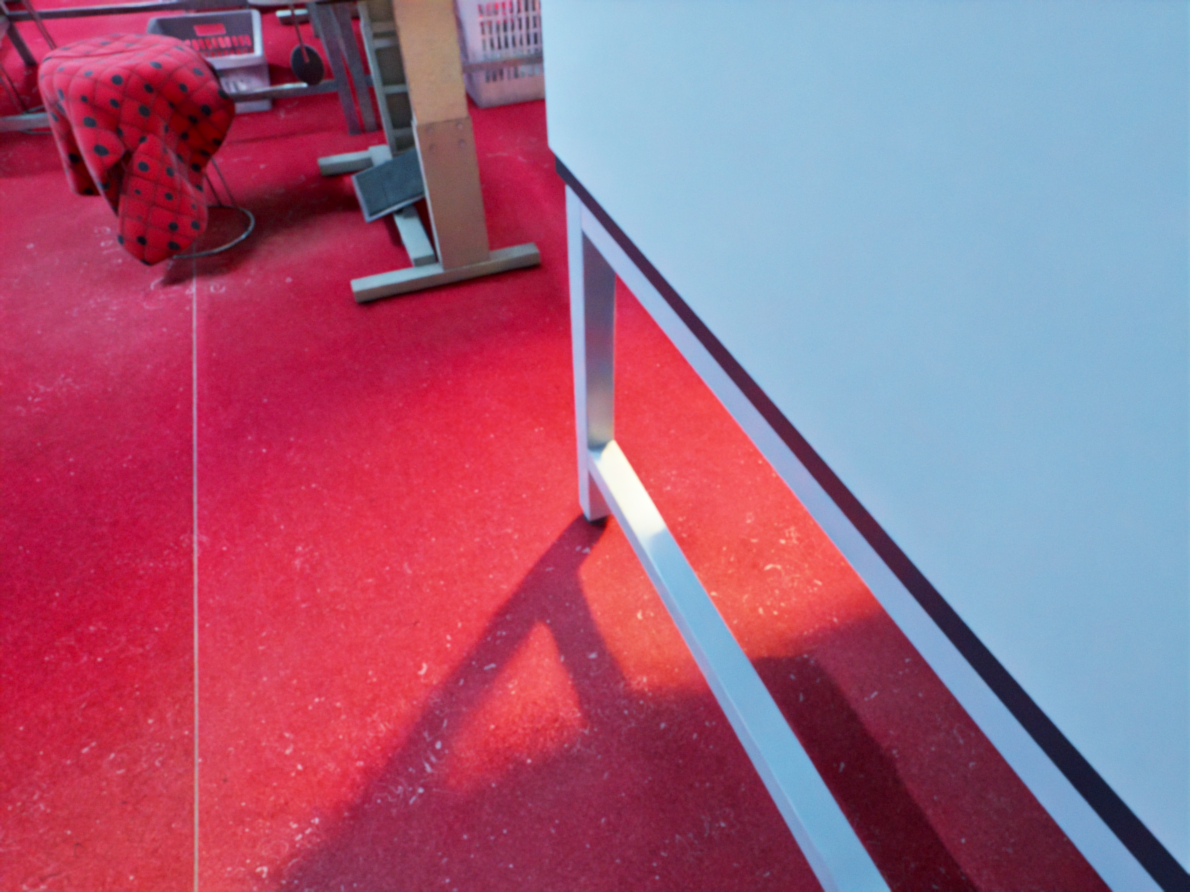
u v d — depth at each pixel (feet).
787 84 1.326
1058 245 0.924
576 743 3.445
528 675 3.688
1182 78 0.747
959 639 1.372
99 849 3.107
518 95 9.003
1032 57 0.884
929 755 3.418
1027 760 1.344
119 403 5.096
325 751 3.403
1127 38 0.783
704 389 5.251
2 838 3.138
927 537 1.341
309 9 9.841
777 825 3.196
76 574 4.087
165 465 4.682
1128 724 1.047
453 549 4.237
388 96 7.371
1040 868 3.090
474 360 5.463
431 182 5.464
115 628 3.849
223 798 3.251
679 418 5.035
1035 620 1.152
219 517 4.384
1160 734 1.003
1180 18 0.735
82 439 4.841
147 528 4.321
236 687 3.622
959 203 1.047
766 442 1.930
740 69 1.448
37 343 5.564
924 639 1.530
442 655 3.760
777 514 4.443
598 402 3.593
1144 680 1.000
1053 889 3.036
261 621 3.887
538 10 8.346
